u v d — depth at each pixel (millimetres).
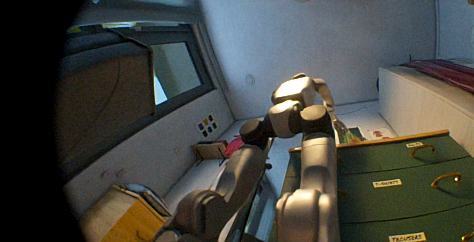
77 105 383
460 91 634
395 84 1187
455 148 469
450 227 263
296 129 469
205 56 2151
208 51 2190
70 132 372
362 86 2027
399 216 353
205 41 2118
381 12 1541
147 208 716
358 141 722
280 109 492
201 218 225
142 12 1081
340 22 1702
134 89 666
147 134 1230
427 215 320
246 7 1801
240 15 1863
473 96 553
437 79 858
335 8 1635
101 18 741
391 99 1322
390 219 356
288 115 469
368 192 457
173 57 2603
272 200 1019
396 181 456
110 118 573
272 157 1477
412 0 1377
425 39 1547
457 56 1218
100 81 464
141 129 1216
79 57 374
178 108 1678
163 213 880
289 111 476
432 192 370
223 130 2386
